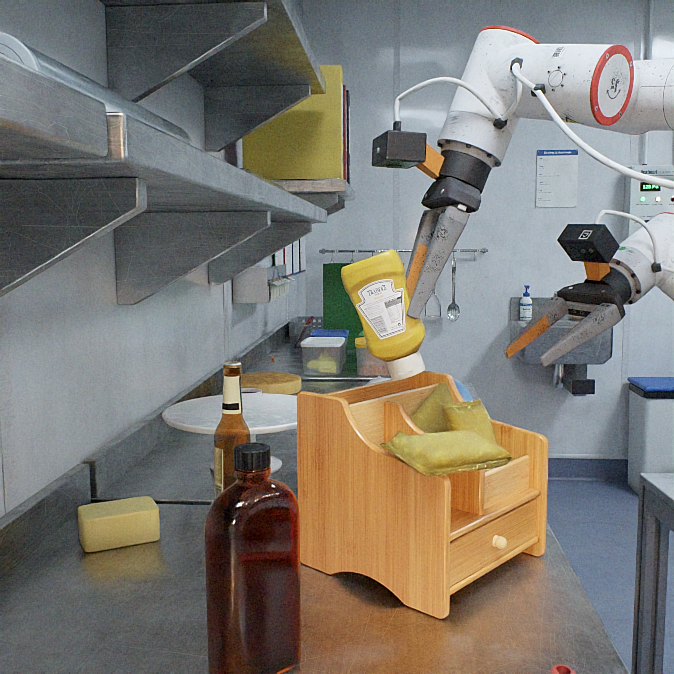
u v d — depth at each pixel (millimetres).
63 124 418
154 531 987
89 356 1193
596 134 3875
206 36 1243
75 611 801
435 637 744
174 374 1654
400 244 4021
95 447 1218
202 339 1894
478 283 4012
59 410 1087
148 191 793
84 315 1173
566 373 3942
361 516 840
